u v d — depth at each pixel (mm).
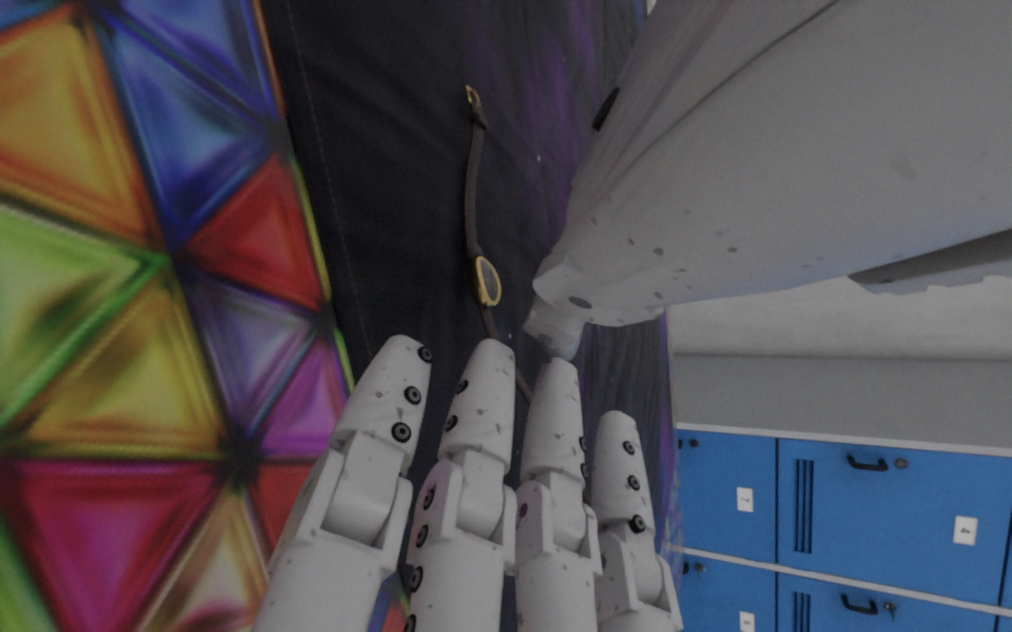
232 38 108
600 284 59
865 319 1368
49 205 78
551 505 87
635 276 53
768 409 1184
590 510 93
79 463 81
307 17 127
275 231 118
